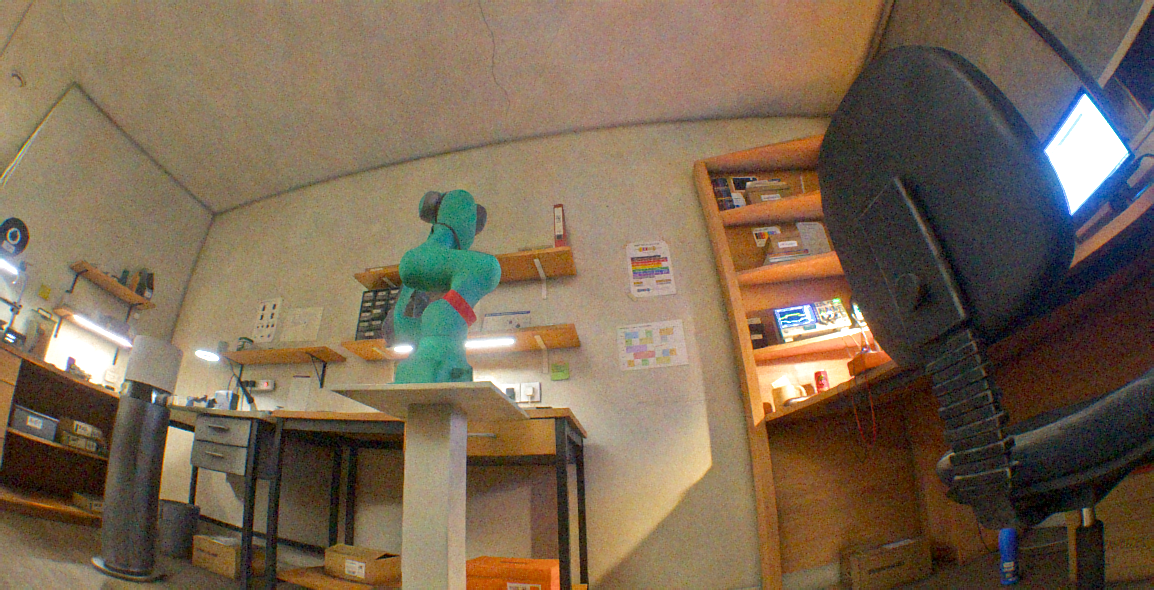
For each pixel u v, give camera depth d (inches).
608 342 72.05
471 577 45.58
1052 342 30.71
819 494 53.75
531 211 87.31
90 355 64.85
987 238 12.59
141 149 81.14
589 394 68.62
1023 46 28.97
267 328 86.62
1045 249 9.81
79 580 23.72
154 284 87.80
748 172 82.07
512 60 77.58
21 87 46.31
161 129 77.54
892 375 36.83
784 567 50.06
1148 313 15.02
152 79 63.88
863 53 68.98
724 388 65.03
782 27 67.28
